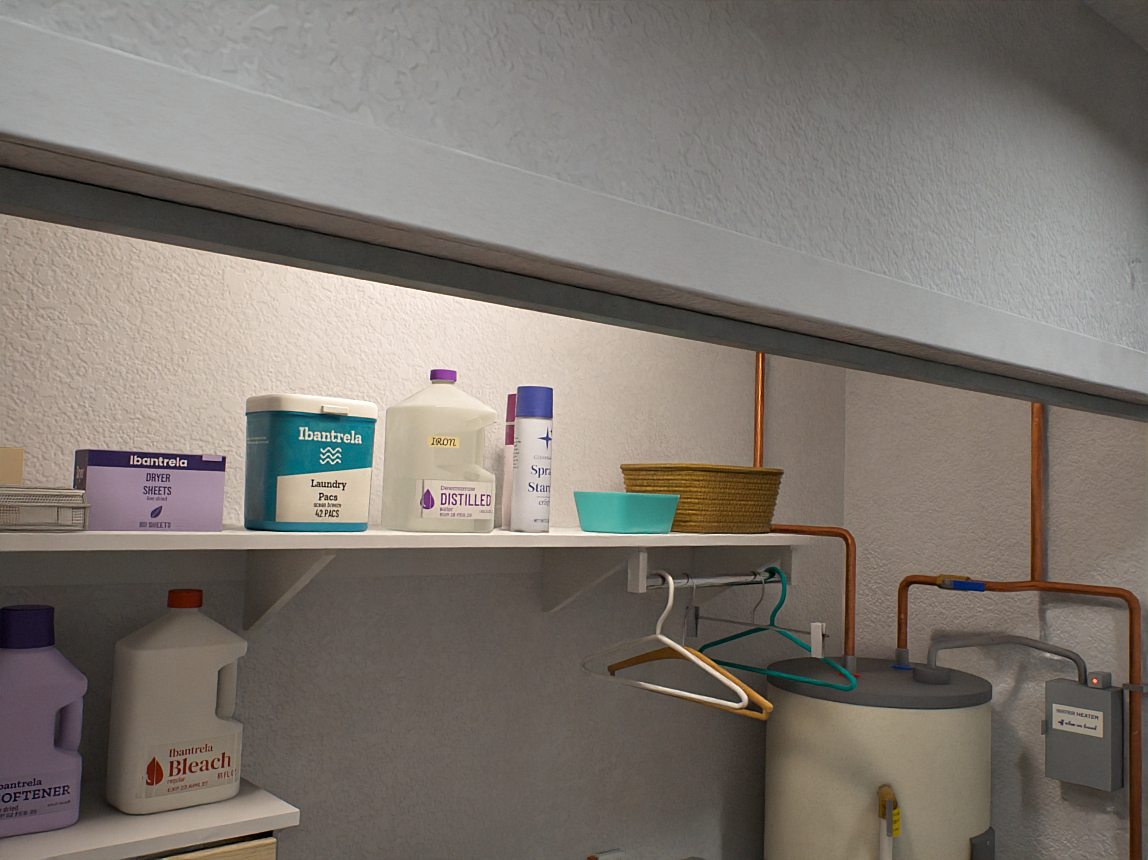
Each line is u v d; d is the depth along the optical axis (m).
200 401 1.553
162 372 1.517
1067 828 2.145
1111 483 2.126
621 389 2.124
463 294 0.810
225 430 1.577
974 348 1.185
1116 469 2.120
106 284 1.469
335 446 1.410
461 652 1.847
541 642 1.967
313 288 1.679
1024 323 1.267
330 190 0.656
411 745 1.774
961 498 2.377
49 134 0.549
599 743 2.056
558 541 1.602
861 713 1.984
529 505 1.638
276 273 1.638
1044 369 1.299
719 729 2.289
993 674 2.289
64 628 1.420
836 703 2.009
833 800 1.998
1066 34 1.398
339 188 0.661
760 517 1.983
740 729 2.335
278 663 1.621
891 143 1.107
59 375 1.426
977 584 2.096
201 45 0.618
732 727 2.318
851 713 1.992
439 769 1.810
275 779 1.613
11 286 1.390
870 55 1.086
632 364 2.146
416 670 1.785
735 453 2.352
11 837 1.194
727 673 1.744
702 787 2.248
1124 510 2.103
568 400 2.029
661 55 0.878
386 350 1.765
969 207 1.213
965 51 1.217
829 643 2.564
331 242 0.720
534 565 1.935
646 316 0.920
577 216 0.793
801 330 1.054
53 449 1.418
